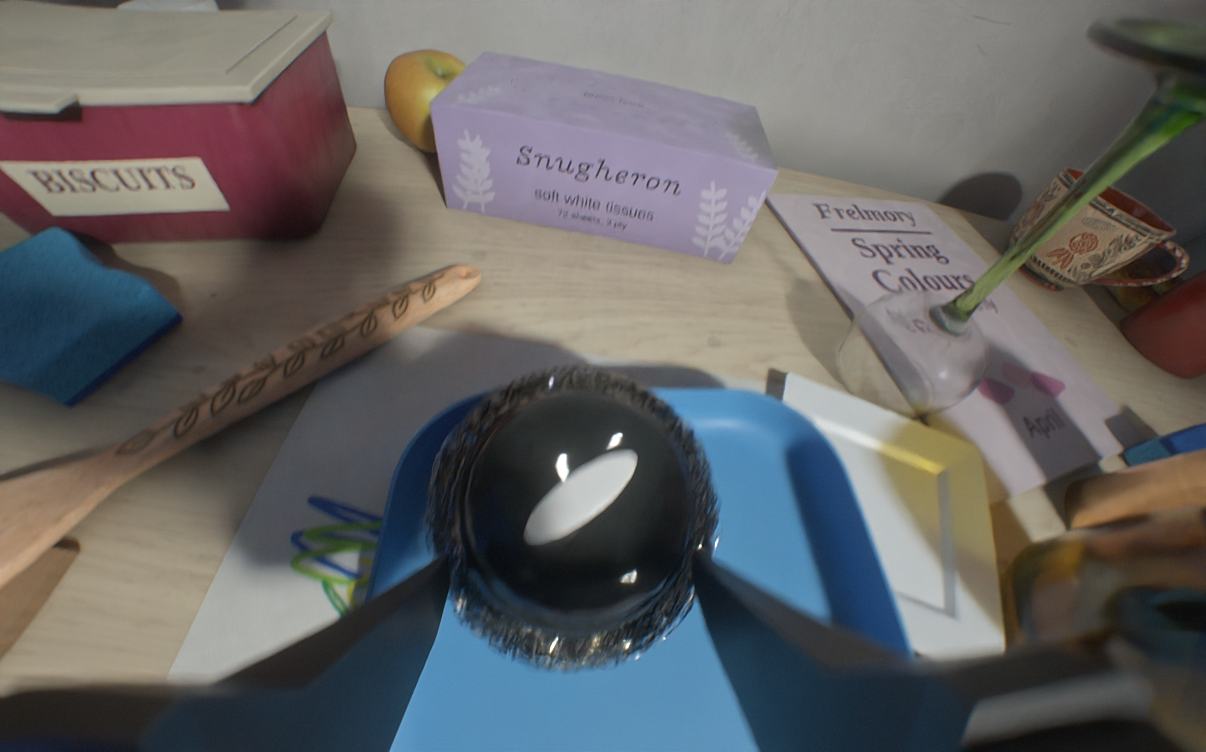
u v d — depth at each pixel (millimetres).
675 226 254
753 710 78
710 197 234
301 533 143
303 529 144
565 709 119
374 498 155
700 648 131
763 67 321
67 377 147
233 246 222
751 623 81
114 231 201
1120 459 222
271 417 167
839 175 398
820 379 223
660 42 311
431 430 152
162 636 117
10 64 146
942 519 173
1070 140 339
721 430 183
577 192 244
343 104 260
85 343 149
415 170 288
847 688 55
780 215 312
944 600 152
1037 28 271
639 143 214
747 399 172
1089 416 233
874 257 298
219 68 162
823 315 256
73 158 165
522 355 204
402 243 241
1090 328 306
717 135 231
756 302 253
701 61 321
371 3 288
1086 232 279
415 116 259
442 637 128
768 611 79
